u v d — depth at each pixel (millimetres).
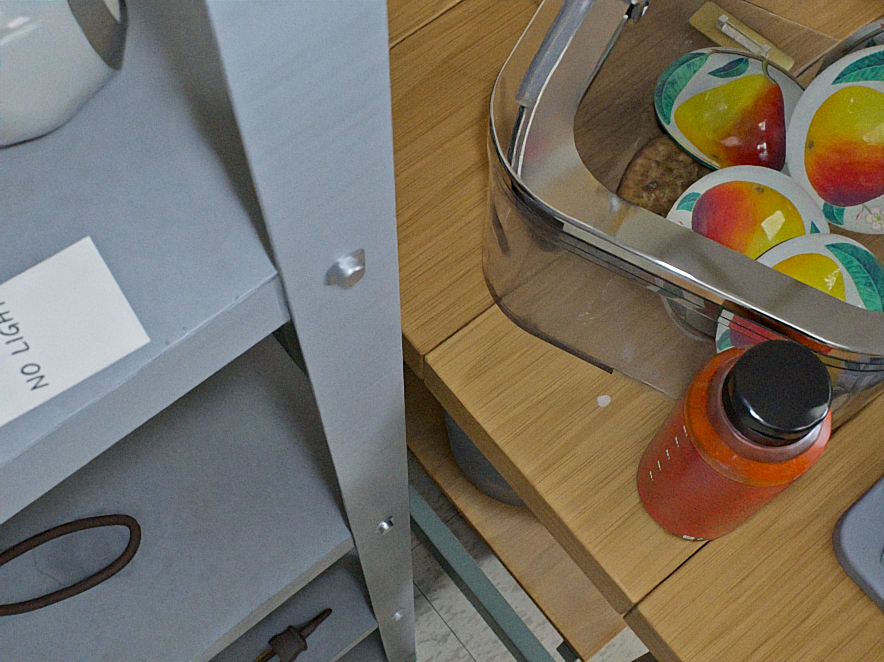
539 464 530
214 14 183
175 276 279
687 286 425
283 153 232
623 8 467
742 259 423
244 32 192
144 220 285
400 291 563
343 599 897
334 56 217
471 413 540
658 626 502
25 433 263
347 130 242
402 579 790
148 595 563
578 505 523
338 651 882
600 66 463
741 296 418
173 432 596
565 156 440
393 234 303
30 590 563
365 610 894
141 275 279
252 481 586
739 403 386
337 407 387
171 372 284
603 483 527
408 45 620
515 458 531
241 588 565
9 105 262
